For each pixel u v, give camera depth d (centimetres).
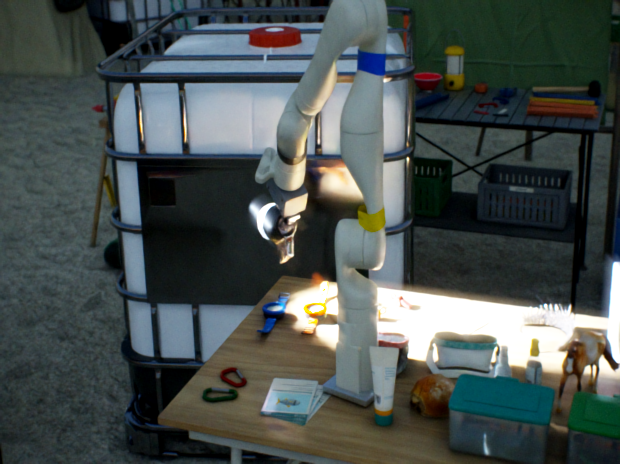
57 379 382.5
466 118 412.2
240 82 287.6
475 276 462.7
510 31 470.7
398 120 295.4
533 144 661.6
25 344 410.6
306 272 302.7
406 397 208.8
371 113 189.6
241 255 303.3
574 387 210.8
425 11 482.8
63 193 592.5
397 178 299.7
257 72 286.0
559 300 436.0
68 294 456.2
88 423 352.3
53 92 845.6
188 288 308.6
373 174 193.4
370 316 203.5
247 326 241.9
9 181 617.3
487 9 471.7
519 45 471.1
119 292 316.7
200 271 306.4
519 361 222.0
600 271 464.1
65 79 893.2
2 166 647.6
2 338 416.3
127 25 972.0
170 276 308.0
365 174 192.9
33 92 847.7
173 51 354.4
